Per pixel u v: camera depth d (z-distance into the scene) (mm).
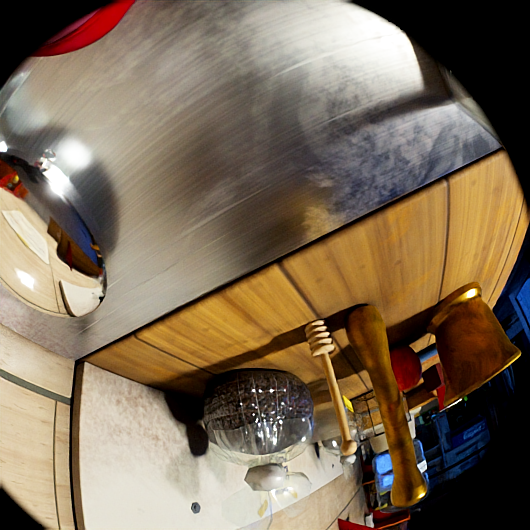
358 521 796
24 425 156
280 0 52
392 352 286
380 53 66
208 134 96
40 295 109
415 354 274
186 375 274
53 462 161
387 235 149
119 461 203
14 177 70
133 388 269
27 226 83
